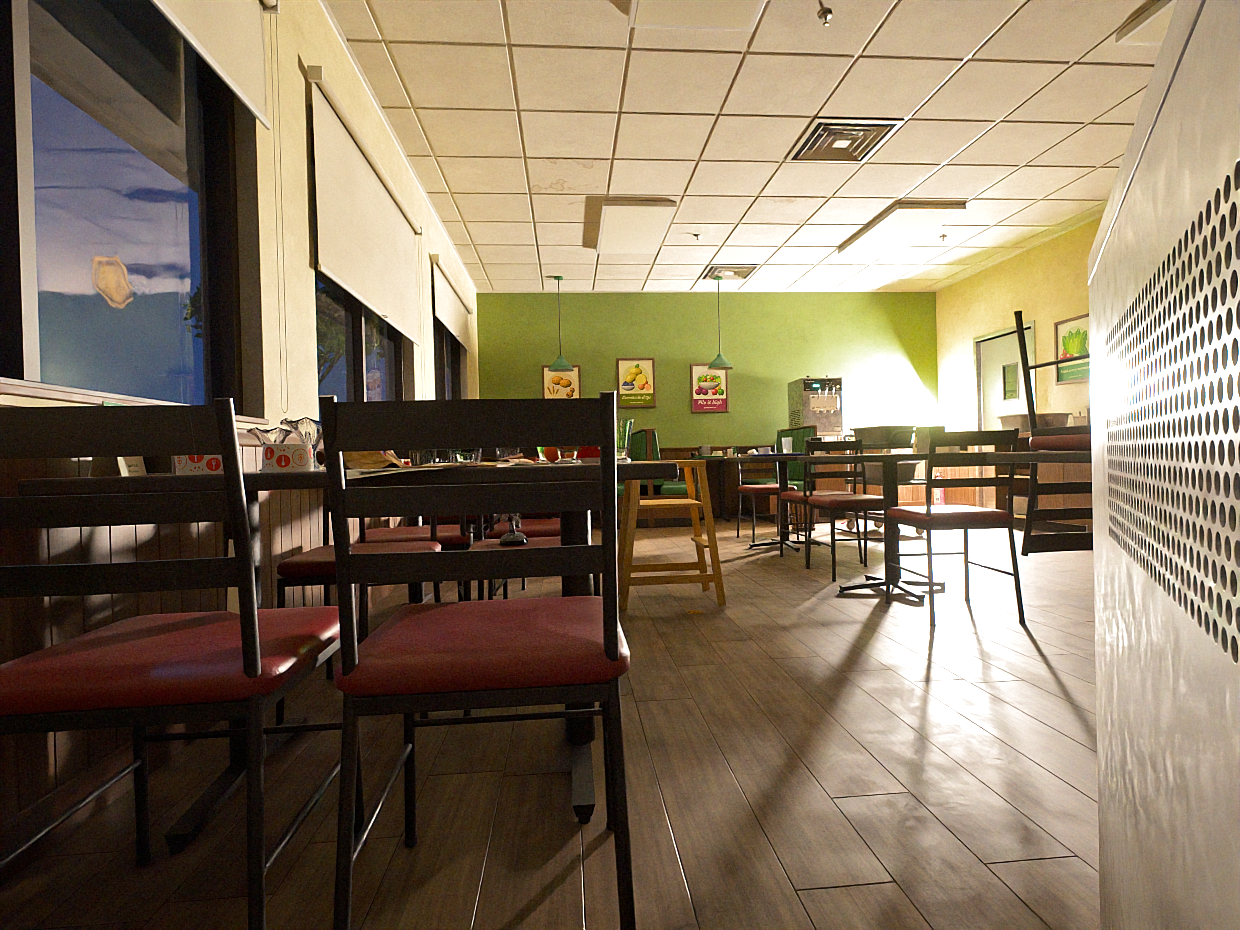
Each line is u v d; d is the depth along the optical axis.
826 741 1.692
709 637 2.692
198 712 0.880
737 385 8.236
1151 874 0.354
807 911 1.064
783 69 3.537
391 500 0.860
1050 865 1.166
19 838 1.222
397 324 4.018
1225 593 0.214
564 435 0.862
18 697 0.846
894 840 1.253
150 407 0.821
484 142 4.262
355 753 0.886
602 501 0.892
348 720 0.883
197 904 1.119
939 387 8.435
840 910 1.065
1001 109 4.009
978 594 3.370
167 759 1.673
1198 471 0.244
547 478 1.245
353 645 0.885
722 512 7.639
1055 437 2.053
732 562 4.579
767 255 6.821
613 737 0.914
